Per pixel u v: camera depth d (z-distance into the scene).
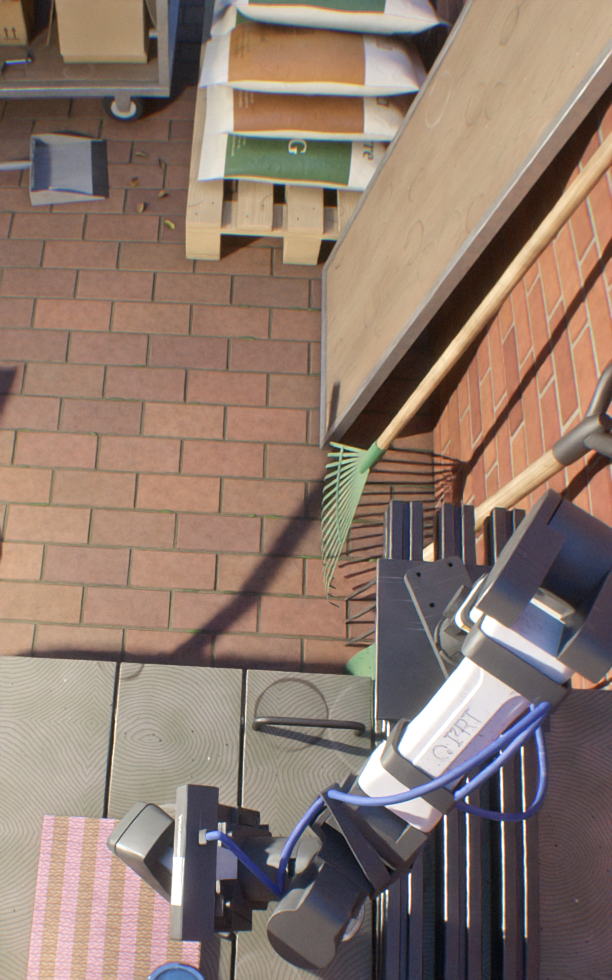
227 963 0.896
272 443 2.026
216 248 2.132
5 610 1.906
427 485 1.987
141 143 2.303
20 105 2.360
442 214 1.466
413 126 1.626
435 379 1.350
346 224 1.991
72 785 0.950
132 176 2.264
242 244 2.192
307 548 1.946
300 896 0.647
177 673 0.987
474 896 0.875
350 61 1.753
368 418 2.041
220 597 1.913
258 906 0.762
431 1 2.080
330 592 1.914
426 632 0.949
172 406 2.052
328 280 2.109
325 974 0.893
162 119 2.335
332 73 1.762
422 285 1.532
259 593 1.918
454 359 1.295
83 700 0.978
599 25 1.030
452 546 0.987
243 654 1.874
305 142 1.993
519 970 0.860
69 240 2.203
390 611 0.958
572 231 1.201
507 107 1.239
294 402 2.054
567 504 0.556
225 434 2.033
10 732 0.968
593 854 0.926
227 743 0.963
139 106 2.257
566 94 1.077
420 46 2.185
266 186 2.084
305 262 2.160
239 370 2.083
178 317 2.125
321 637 1.887
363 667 1.688
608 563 0.540
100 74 2.149
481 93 1.331
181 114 2.338
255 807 0.942
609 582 0.527
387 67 1.752
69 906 0.909
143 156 2.287
